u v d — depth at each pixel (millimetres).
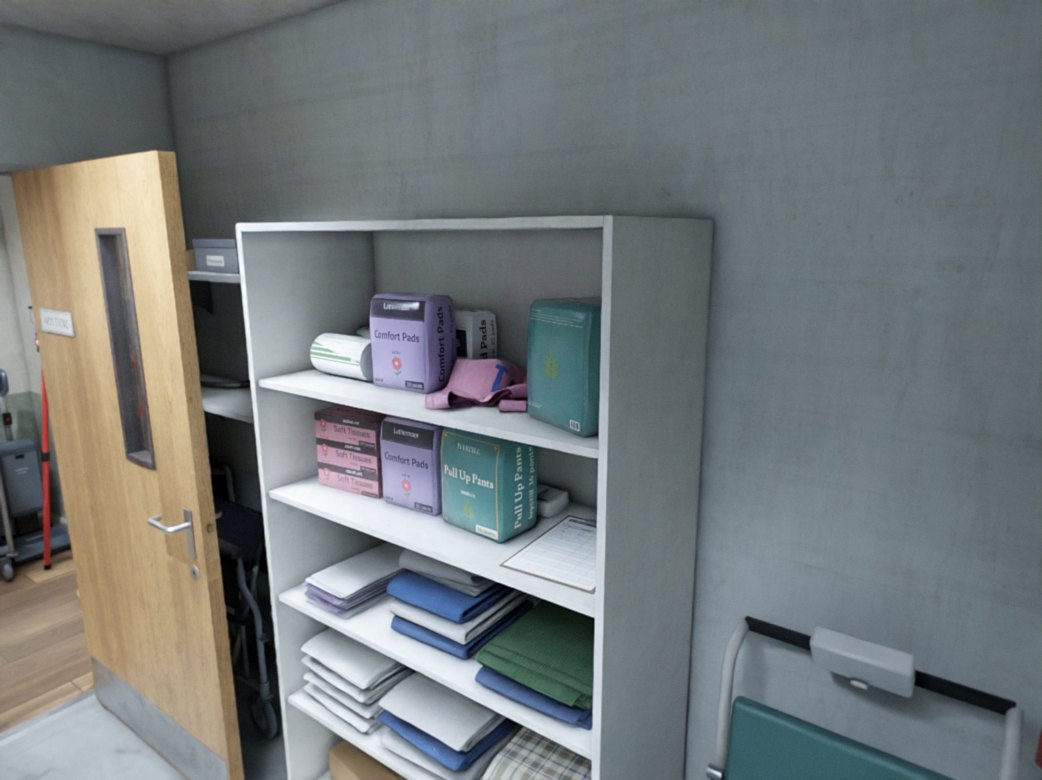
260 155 2395
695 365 1487
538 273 1756
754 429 1520
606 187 1627
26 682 2841
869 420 1375
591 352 1255
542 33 1654
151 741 2452
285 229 1631
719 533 1615
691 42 1449
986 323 1230
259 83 2326
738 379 1521
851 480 1417
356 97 2065
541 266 1747
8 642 3122
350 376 1819
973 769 1378
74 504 2483
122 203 1864
